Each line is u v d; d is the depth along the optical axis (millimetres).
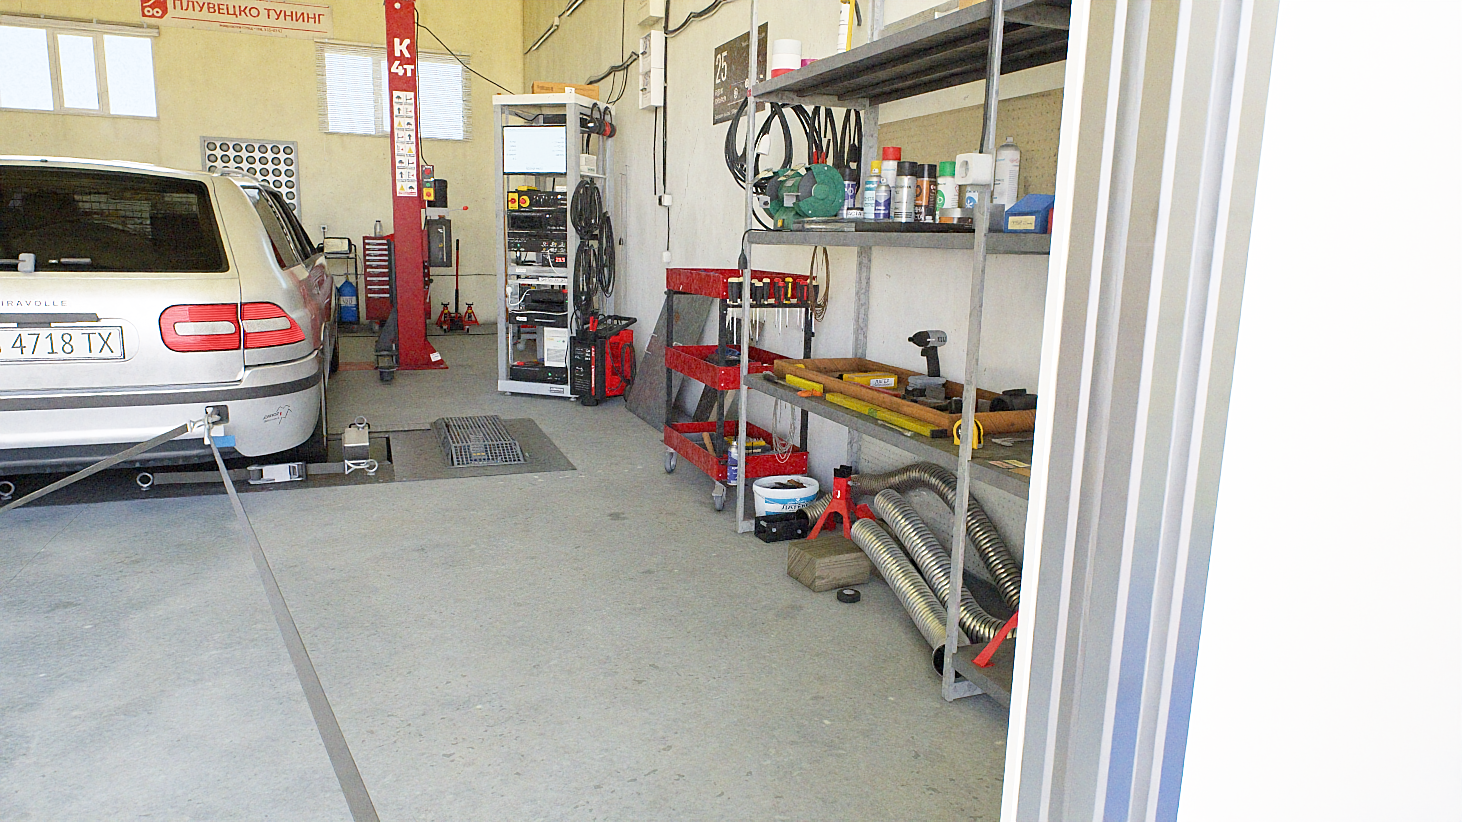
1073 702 247
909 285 3430
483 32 10754
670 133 5963
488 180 11067
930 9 3112
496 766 1950
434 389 6564
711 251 5356
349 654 2445
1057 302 236
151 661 2376
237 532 3394
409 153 7292
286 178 10289
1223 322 217
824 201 3064
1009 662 2212
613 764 1969
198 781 1869
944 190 2828
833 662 2474
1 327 3166
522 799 1839
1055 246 236
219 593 2827
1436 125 280
